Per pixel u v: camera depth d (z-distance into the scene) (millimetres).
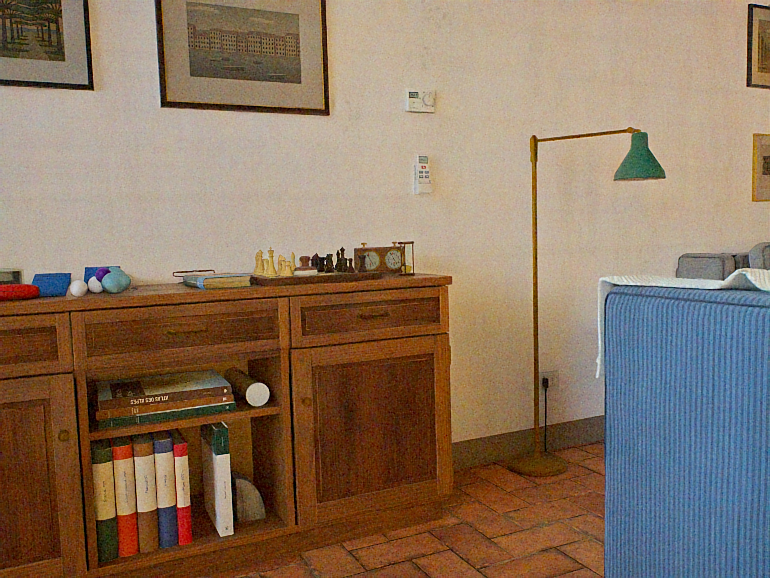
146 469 1814
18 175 1966
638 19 2935
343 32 2363
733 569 1259
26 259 1989
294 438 1949
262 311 1877
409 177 2510
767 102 3324
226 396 1929
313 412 1961
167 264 2161
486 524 2174
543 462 2633
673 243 3113
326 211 2379
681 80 3067
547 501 2343
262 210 2281
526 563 1914
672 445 1371
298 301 1912
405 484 2108
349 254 2427
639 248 3025
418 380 2099
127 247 2106
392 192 2484
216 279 1869
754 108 3287
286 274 1956
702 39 3107
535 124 2738
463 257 2633
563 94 2788
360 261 2058
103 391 1889
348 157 2401
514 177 2711
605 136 2899
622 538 1517
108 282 1792
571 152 2826
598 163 2892
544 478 2557
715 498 1286
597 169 2892
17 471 1638
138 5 2074
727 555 1268
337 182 2390
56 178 2009
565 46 2777
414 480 2121
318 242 2374
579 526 2139
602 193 2912
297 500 1961
